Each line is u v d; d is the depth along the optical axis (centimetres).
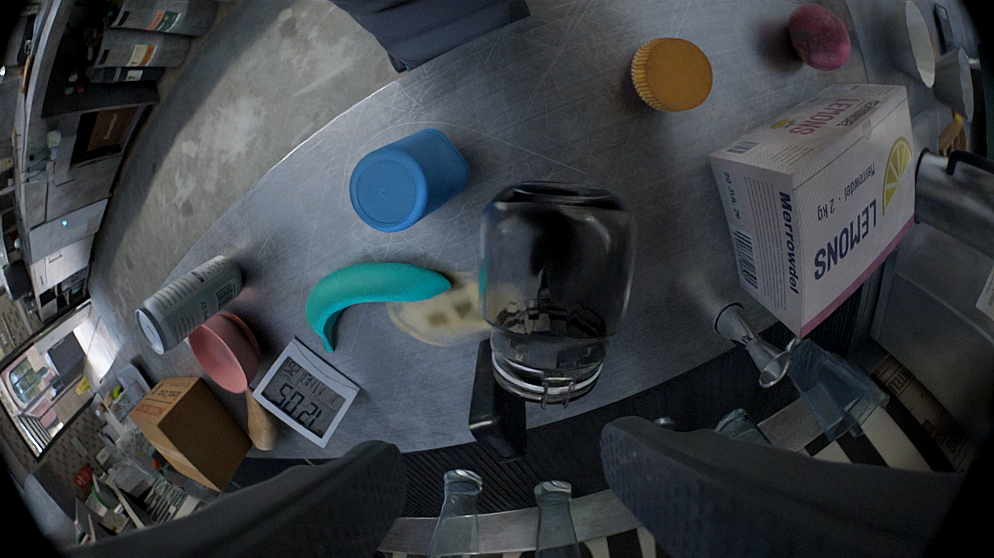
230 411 44.0
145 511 58.9
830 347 32.1
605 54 22.0
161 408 32.0
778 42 18.9
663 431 6.0
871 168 12.8
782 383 34.5
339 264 30.0
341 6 32.8
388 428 39.4
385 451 7.4
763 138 20.1
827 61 14.7
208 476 32.6
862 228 14.7
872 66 16.2
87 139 68.5
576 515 42.8
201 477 32.5
